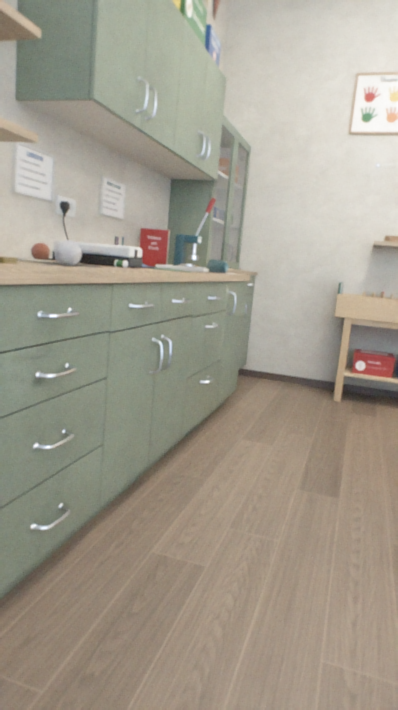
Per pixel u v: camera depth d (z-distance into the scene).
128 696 1.089
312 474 2.387
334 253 4.083
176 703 1.083
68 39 1.804
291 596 1.474
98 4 1.755
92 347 1.492
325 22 3.870
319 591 1.509
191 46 2.591
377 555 1.735
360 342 4.117
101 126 2.183
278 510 1.996
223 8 3.950
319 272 4.139
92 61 1.790
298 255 4.171
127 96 2.035
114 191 2.696
